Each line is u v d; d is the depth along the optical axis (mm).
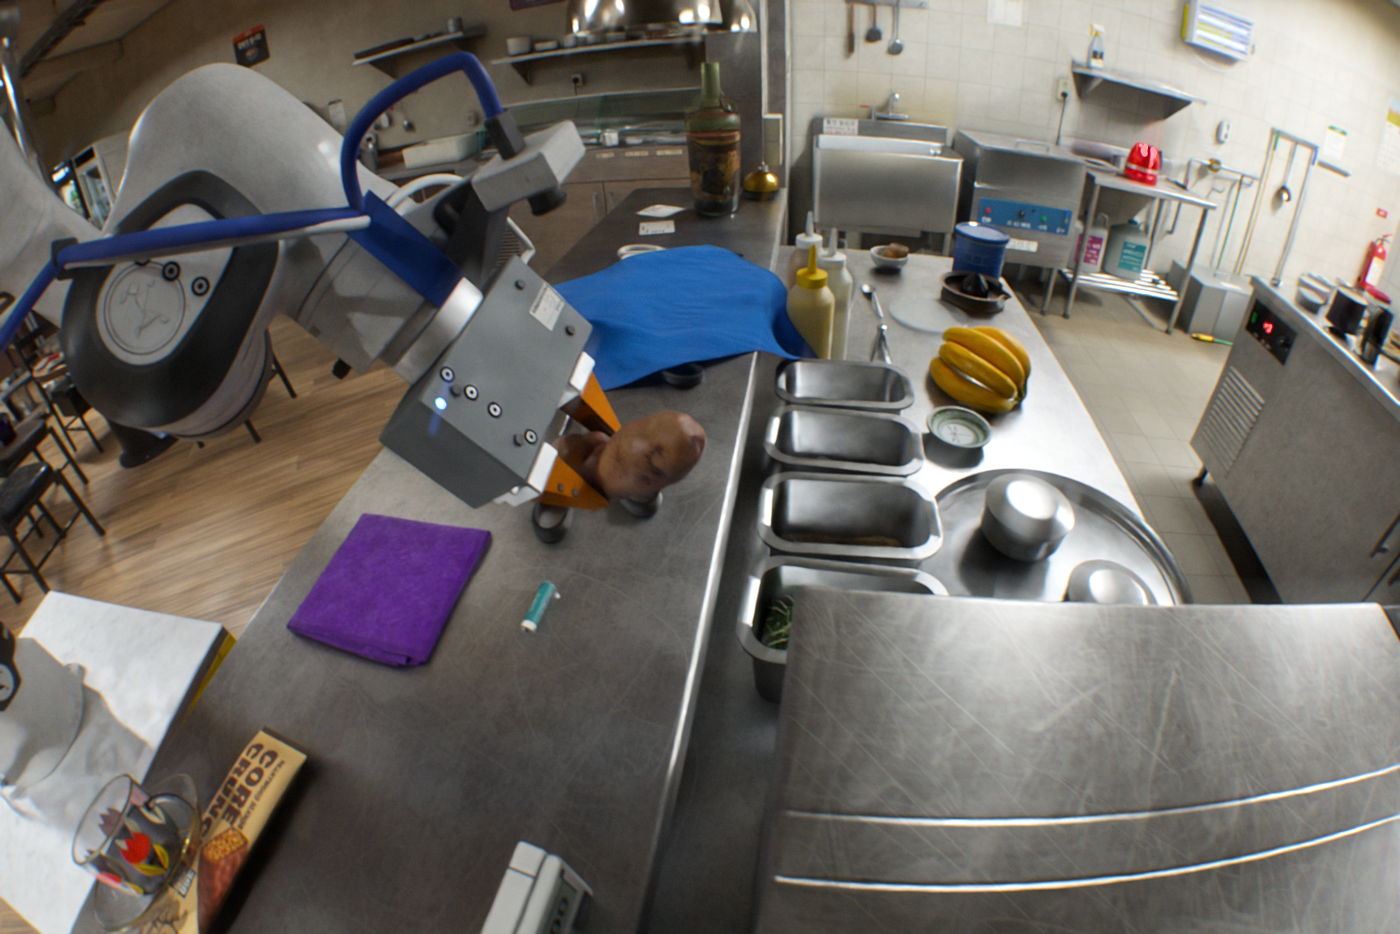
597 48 2823
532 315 321
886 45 2741
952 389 836
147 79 3274
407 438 274
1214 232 2814
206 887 220
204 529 1963
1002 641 210
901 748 182
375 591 417
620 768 317
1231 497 1535
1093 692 186
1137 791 153
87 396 166
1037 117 2771
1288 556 1215
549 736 334
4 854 254
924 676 203
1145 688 183
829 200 2861
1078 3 2280
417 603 407
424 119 3447
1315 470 1123
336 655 379
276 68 3240
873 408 674
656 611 406
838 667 210
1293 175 2366
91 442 2639
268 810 268
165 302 173
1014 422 803
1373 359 922
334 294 235
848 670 208
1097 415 2229
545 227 3120
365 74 3258
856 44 2776
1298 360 1197
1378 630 169
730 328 721
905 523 584
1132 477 1911
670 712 345
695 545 453
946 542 630
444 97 3334
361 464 2237
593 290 851
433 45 3042
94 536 1944
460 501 506
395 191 252
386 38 3083
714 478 513
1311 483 1138
